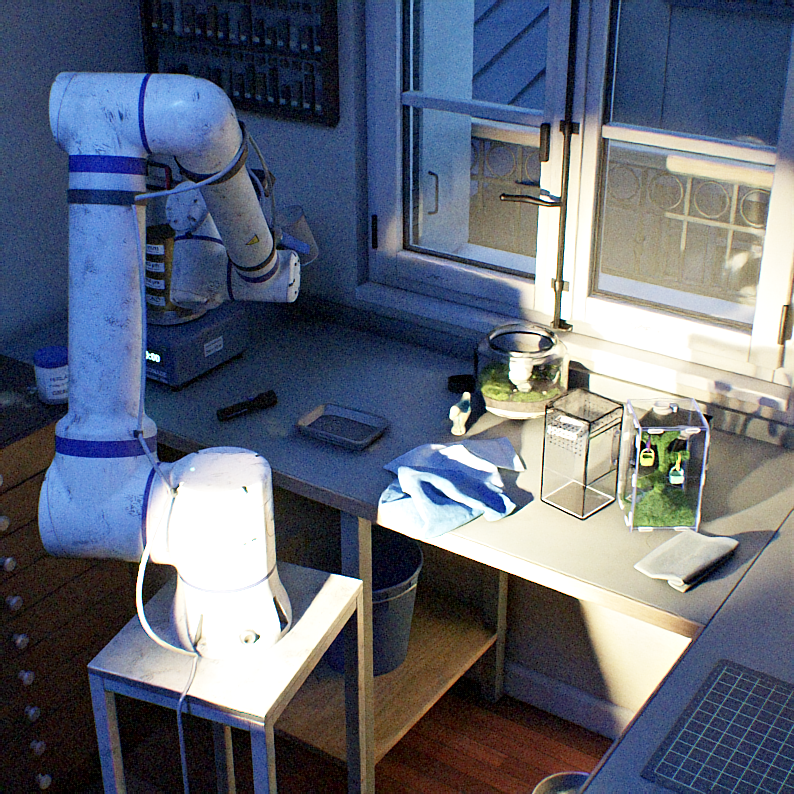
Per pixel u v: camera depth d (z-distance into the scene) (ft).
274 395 8.828
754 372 8.471
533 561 7.169
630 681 9.885
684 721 5.966
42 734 8.932
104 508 6.376
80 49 9.816
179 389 9.086
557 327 9.042
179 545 6.375
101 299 6.316
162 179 8.881
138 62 10.354
